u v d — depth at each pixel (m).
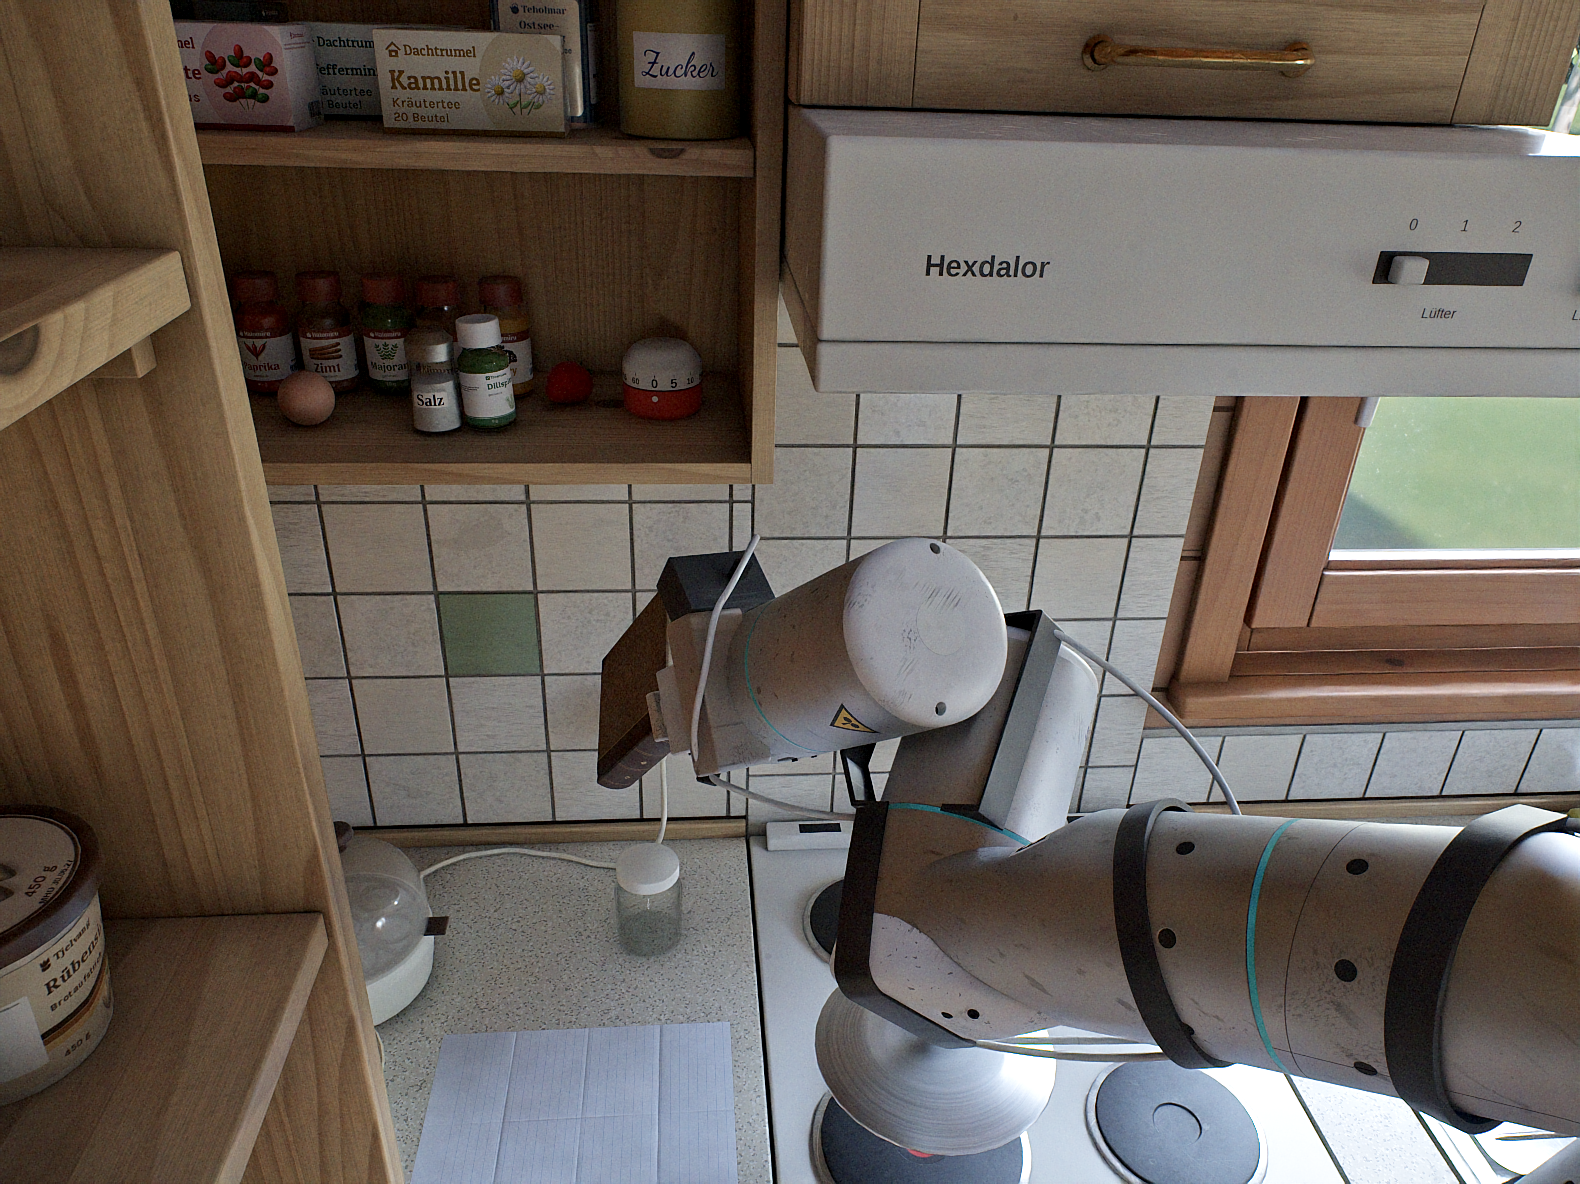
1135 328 0.628
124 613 0.432
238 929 0.496
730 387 1.049
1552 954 0.369
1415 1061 0.393
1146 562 1.248
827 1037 0.949
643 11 0.780
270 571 0.437
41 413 0.394
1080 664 0.628
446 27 0.857
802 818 1.376
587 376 0.981
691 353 0.956
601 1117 1.021
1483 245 0.623
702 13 0.780
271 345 0.964
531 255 1.025
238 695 0.453
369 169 0.979
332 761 1.278
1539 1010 0.368
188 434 0.402
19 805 0.442
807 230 0.657
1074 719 0.618
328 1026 0.543
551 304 1.047
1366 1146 1.022
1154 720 1.363
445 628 1.211
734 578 0.685
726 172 0.789
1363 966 0.407
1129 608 1.274
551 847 1.340
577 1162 0.981
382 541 1.157
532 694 1.259
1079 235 0.601
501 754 1.293
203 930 0.495
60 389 0.299
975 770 0.588
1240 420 1.170
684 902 1.267
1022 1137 1.013
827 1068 0.924
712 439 0.925
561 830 1.337
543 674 1.252
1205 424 1.176
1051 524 1.215
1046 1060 0.937
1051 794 0.597
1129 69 0.704
